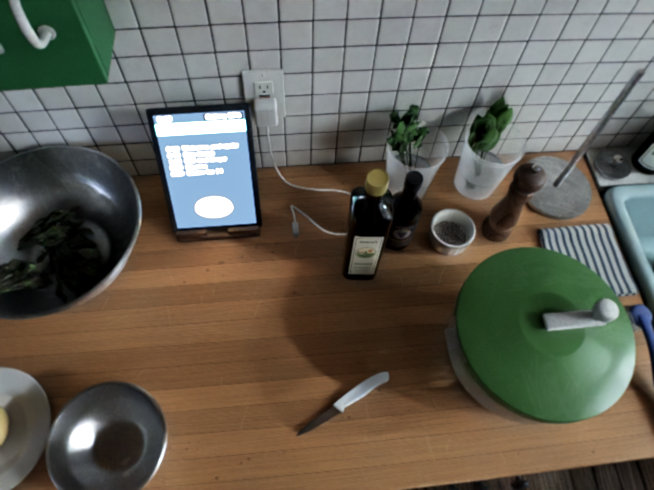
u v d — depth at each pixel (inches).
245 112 32.92
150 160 39.59
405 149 37.84
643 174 42.60
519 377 27.77
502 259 31.43
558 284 30.27
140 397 31.14
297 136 38.82
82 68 25.79
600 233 39.44
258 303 36.19
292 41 30.83
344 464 31.37
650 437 32.63
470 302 29.94
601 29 32.10
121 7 27.53
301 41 30.90
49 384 32.99
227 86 33.57
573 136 42.12
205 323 35.36
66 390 32.85
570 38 32.58
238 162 34.98
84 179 37.88
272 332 35.22
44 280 34.33
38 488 30.04
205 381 33.48
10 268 33.73
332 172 41.77
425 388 33.75
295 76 33.39
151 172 40.96
